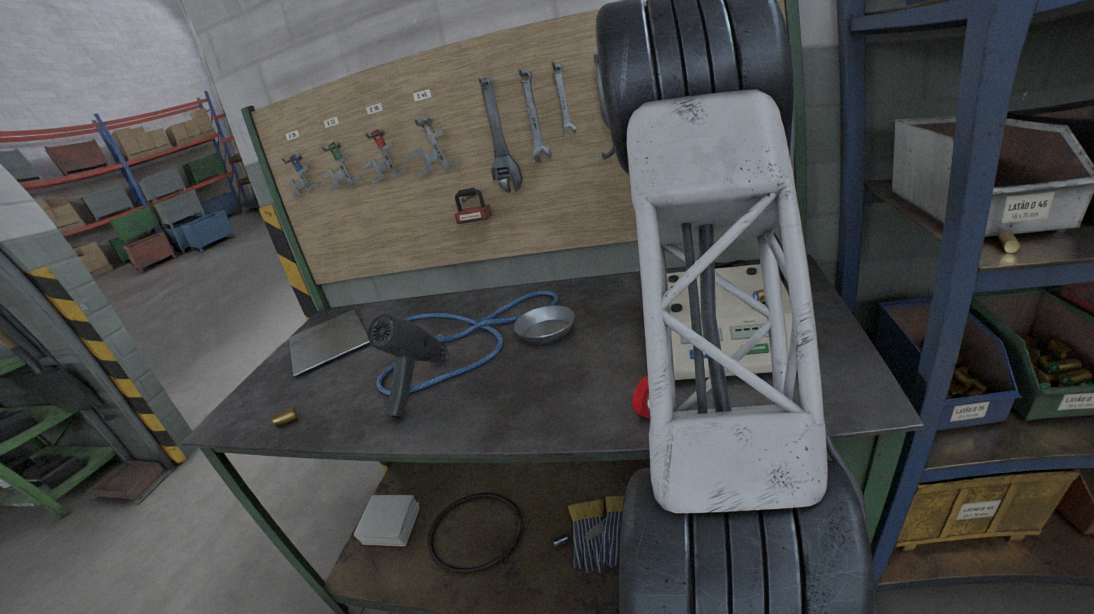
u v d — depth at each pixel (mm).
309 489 2095
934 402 807
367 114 1224
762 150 265
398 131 1239
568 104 1149
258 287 5247
